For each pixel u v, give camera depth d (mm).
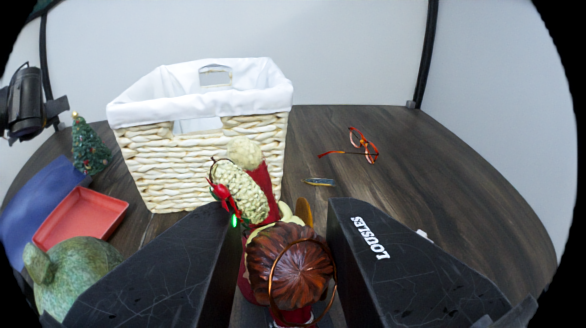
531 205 357
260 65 482
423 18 674
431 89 770
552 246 228
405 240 61
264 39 683
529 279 205
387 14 666
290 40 694
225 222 75
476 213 370
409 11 660
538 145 335
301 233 78
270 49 704
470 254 293
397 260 54
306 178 469
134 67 660
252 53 703
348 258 62
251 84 495
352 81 796
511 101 418
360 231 67
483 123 541
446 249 310
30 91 133
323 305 251
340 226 72
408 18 675
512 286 214
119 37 591
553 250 216
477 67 526
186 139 302
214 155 325
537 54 268
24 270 183
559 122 238
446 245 316
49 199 352
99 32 560
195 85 478
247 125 302
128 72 665
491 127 510
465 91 599
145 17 577
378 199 417
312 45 711
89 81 644
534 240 274
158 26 604
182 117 274
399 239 62
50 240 269
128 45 614
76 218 328
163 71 445
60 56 552
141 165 315
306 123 691
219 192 79
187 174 335
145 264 52
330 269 74
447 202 402
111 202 356
